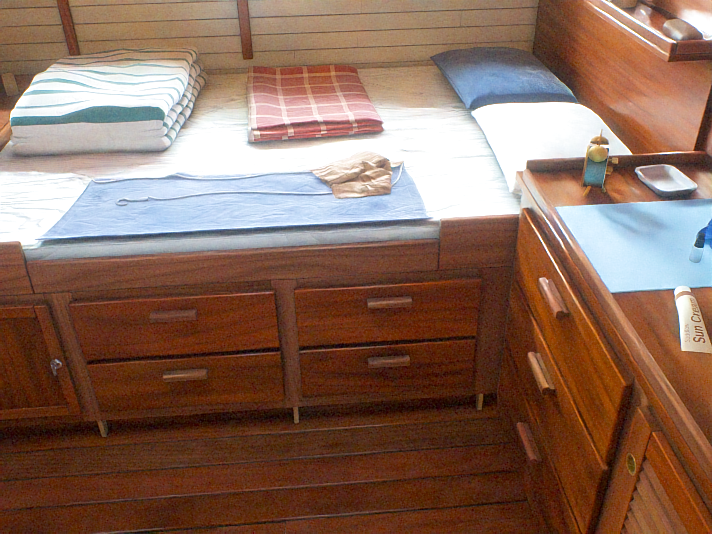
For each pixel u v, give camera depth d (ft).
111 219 6.297
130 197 6.629
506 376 6.526
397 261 6.236
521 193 6.323
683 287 4.212
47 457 7.013
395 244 6.140
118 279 6.100
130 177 7.052
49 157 7.519
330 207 6.421
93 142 7.428
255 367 6.706
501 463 6.862
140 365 6.577
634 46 6.906
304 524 6.314
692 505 3.309
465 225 6.088
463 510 6.412
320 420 7.379
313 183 6.793
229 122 8.237
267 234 6.109
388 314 6.486
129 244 6.042
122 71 8.302
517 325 6.064
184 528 6.321
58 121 7.376
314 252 6.113
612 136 6.845
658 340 3.965
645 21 6.244
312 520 6.348
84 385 6.742
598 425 4.391
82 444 7.151
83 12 9.237
